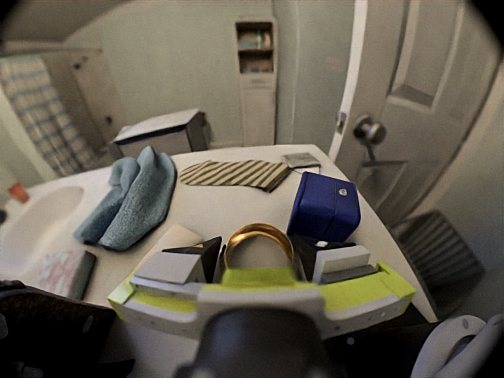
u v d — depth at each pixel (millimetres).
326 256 81
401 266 115
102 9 704
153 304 60
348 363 58
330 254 82
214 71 1628
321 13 636
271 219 192
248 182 250
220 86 1774
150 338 88
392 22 124
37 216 274
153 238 175
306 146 359
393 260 124
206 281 98
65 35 724
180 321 52
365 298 53
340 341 73
